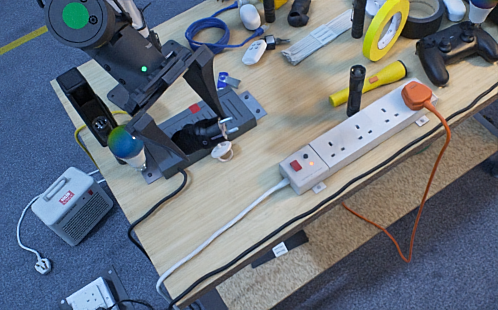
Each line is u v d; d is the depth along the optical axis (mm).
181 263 820
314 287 1634
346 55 1034
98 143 980
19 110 2159
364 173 880
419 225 1709
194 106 963
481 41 965
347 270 1652
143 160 897
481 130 1671
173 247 850
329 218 1560
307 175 857
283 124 960
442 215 1719
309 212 851
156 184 918
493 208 1714
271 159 922
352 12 1090
